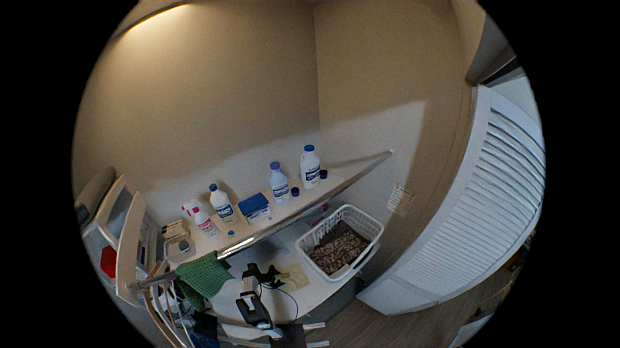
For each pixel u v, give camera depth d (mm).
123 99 217
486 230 195
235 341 317
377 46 483
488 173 190
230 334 364
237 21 424
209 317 414
